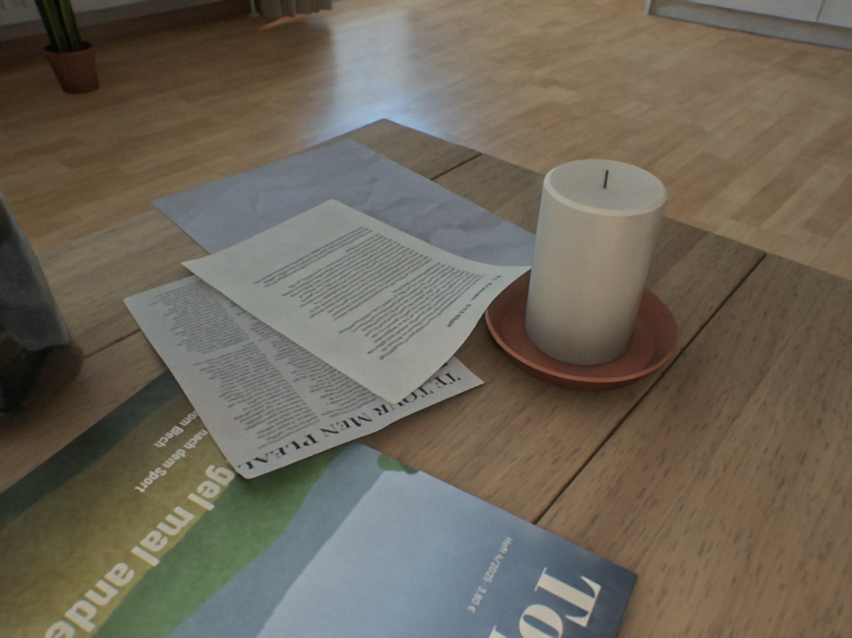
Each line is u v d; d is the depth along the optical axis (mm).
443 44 2512
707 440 364
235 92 2076
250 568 295
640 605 289
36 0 1905
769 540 316
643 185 366
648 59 2388
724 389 396
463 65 2319
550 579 292
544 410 380
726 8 2675
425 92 2104
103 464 340
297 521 314
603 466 349
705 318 450
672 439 364
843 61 2371
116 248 509
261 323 438
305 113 1950
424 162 638
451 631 274
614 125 1906
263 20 2733
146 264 493
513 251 508
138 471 336
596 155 1745
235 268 486
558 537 309
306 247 511
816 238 1422
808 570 304
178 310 448
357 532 310
